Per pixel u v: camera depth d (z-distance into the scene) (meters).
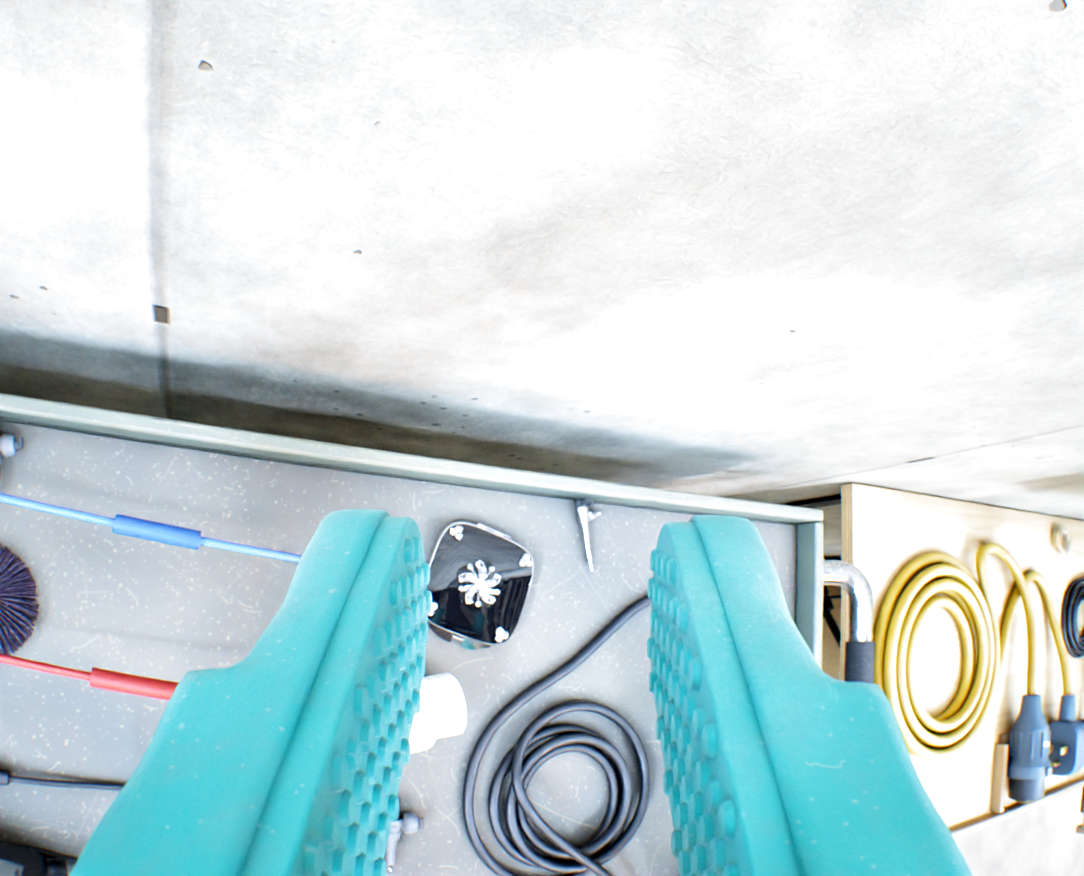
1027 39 0.155
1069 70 0.162
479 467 0.483
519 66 0.192
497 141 0.228
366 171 0.247
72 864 0.346
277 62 0.189
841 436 0.573
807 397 0.478
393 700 0.074
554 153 0.233
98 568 0.389
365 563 0.078
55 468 0.386
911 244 0.270
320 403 0.556
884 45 0.169
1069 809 2.213
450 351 0.429
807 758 0.052
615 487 0.526
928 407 0.481
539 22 0.175
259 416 0.606
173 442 0.420
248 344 0.428
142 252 0.307
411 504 0.482
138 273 0.329
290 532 0.444
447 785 0.458
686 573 0.077
